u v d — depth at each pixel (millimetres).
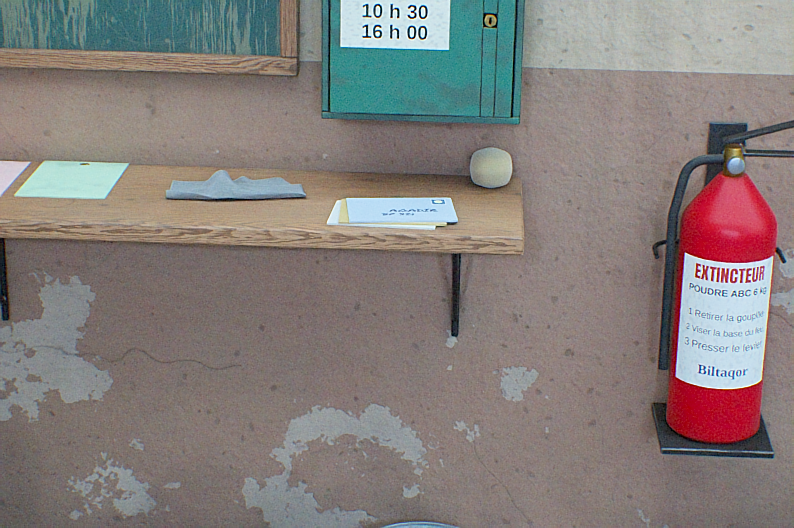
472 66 2588
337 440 3005
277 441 3012
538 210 2848
